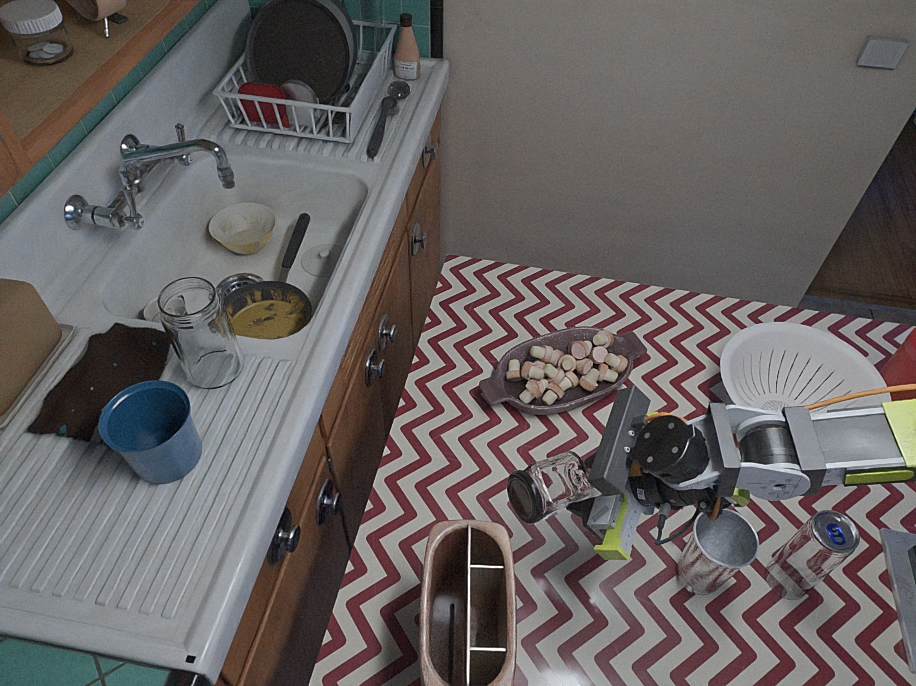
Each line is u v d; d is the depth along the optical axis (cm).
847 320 127.7
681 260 218.7
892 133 175.6
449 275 133.2
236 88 158.5
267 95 154.4
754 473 64.3
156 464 94.9
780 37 163.2
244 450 103.4
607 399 114.6
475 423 110.8
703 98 177.6
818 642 89.9
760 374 115.8
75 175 125.3
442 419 111.2
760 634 90.4
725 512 88.4
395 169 148.9
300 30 156.5
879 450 63.3
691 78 174.3
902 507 102.9
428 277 214.3
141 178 131.7
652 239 214.5
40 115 84.1
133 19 101.1
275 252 158.3
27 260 117.0
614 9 165.3
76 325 120.0
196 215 154.3
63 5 103.3
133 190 130.8
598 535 77.4
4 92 87.2
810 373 114.1
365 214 140.3
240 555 91.8
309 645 138.9
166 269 145.1
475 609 90.1
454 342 122.0
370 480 173.8
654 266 222.6
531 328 124.6
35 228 117.7
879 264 269.4
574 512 82.4
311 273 153.7
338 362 119.7
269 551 103.9
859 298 256.9
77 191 126.5
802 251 207.6
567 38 172.5
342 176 152.8
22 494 98.0
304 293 143.2
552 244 223.6
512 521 99.8
